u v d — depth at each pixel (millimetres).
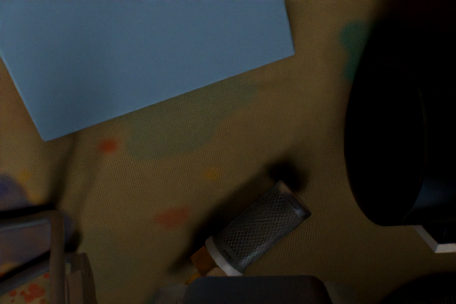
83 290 249
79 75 262
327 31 291
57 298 240
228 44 271
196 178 311
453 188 252
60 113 268
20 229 301
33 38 250
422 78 252
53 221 287
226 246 332
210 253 312
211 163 309
